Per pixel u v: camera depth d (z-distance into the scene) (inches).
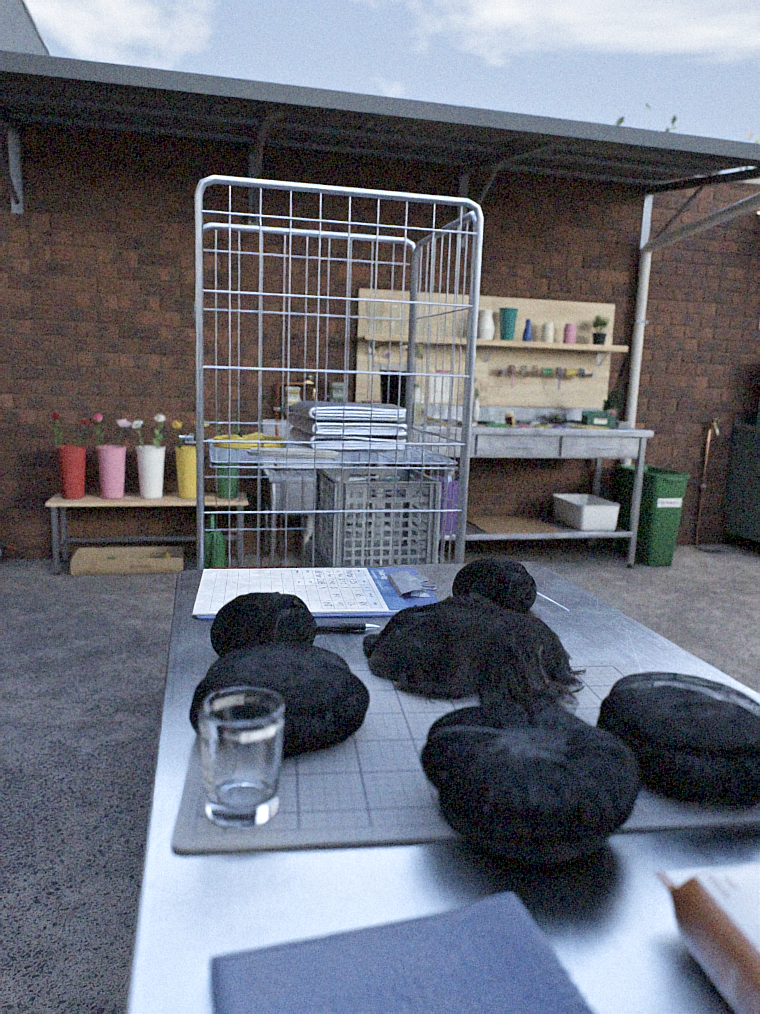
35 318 169.83
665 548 192.81
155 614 142.71
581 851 18.81
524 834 18.25
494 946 15.64
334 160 178.31
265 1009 13.94
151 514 183.76
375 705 27.52
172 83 117.22
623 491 202.37
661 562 193.51
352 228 182.18
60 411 174.67
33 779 85.21
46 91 137.02
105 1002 55.83
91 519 180.77
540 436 178.35
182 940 16.13
